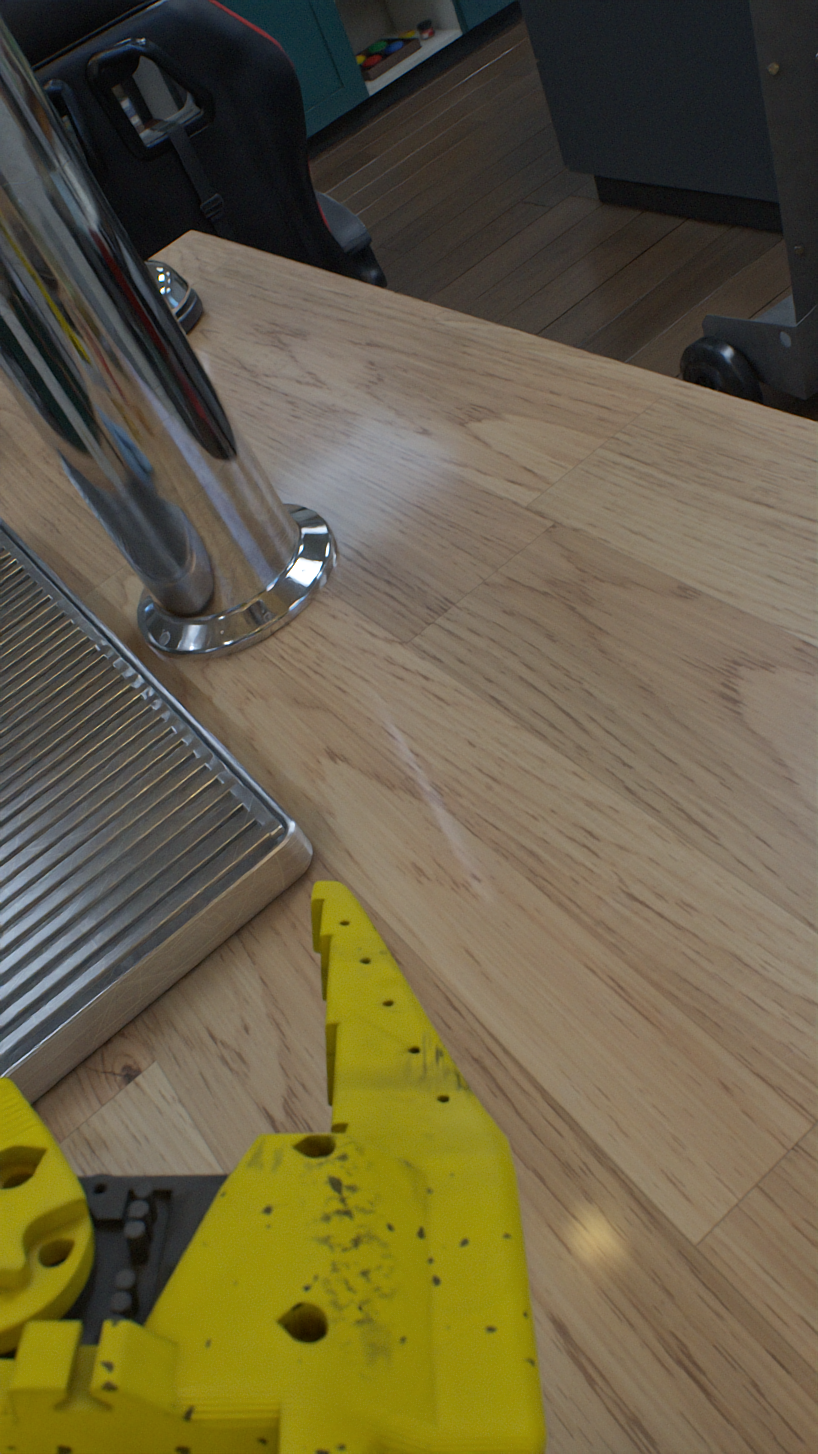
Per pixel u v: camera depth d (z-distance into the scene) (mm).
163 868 414
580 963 353
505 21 4027
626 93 2480
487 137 3412
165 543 501
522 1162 319
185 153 1425
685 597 443
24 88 394
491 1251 119
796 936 333
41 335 430
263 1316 104
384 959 168
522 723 430
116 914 439
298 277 790
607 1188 306
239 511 506
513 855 391
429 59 3935
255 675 511
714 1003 329
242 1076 372
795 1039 313
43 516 692
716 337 1965
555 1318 289
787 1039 314
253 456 519
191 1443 100
